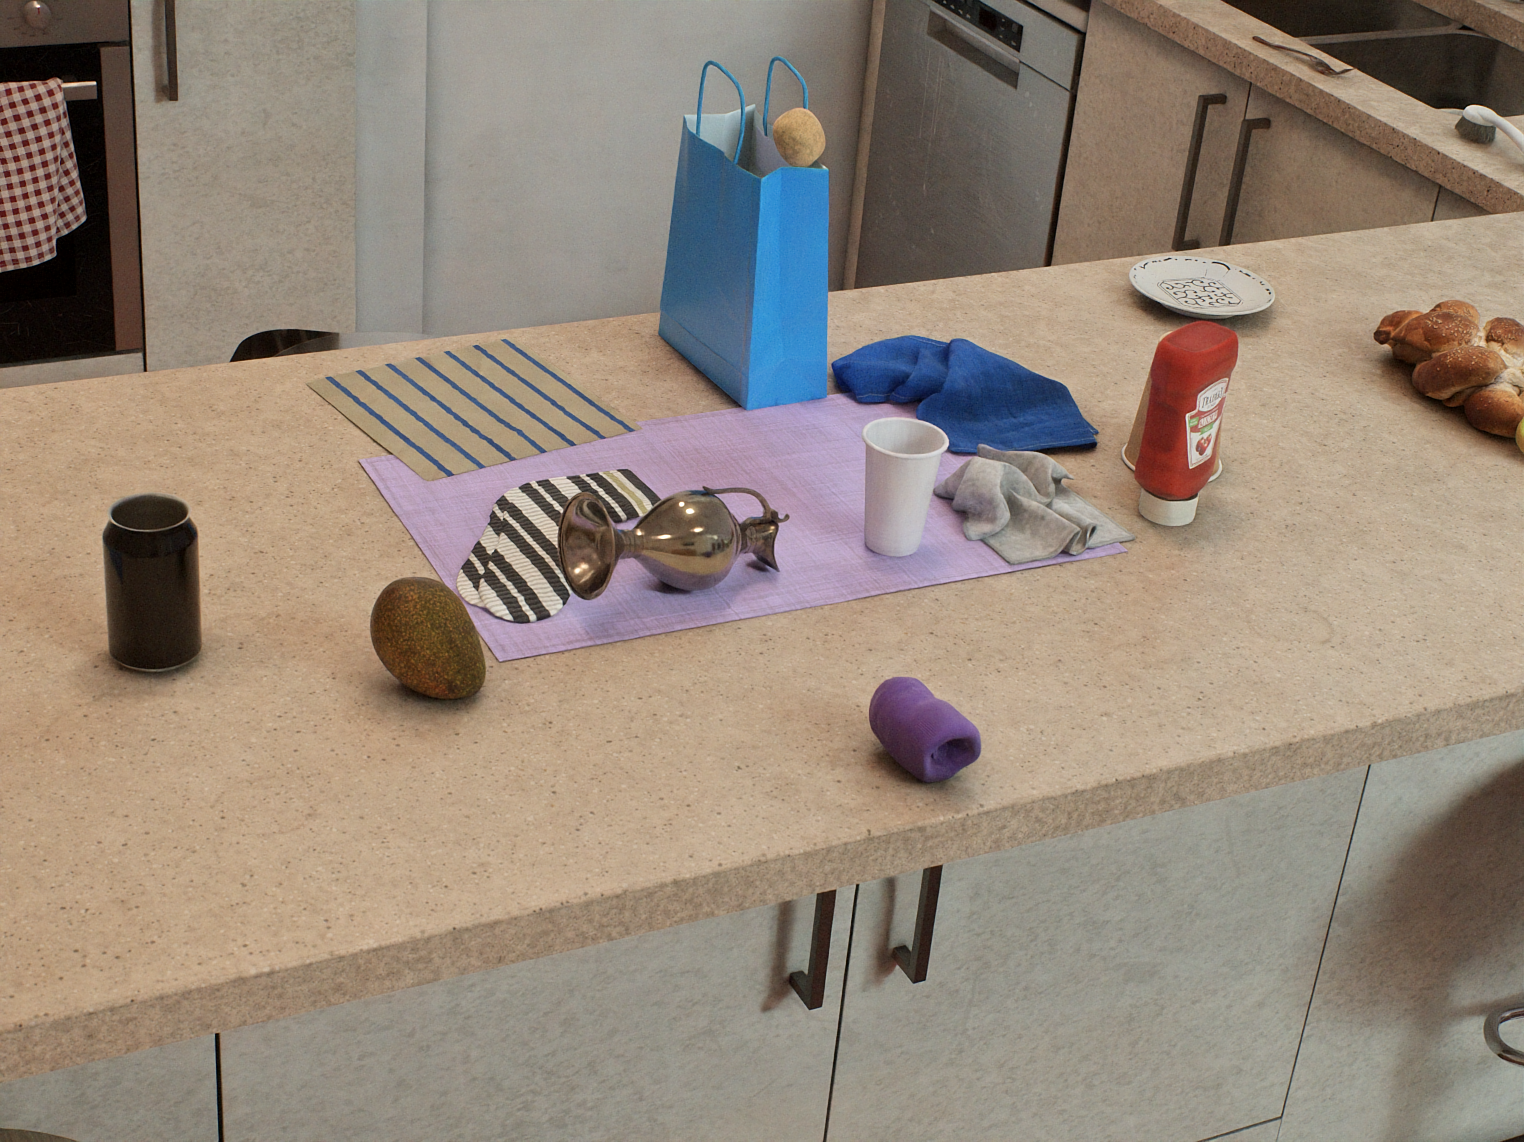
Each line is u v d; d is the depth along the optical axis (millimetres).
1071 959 2258
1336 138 3181
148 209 3697
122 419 2067
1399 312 2369
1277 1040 2463
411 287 4055
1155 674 1839
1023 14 3797
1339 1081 2547
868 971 2142
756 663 1806
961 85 4000
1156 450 2011
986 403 2196
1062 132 3751
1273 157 3305
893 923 2127
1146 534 2036
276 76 3685
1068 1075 2340
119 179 3646
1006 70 3915
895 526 1944
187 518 1687
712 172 2149
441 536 1932
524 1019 1987
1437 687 1856
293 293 3871
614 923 1563
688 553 1838
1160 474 2015
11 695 1689
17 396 2089
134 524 1728
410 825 1594
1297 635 1908
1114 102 3624
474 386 2177
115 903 1499
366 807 1608
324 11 3669
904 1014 2191
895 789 1676
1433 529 2087
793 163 2101
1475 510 2125
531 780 1650
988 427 2182
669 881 1569
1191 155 3405
